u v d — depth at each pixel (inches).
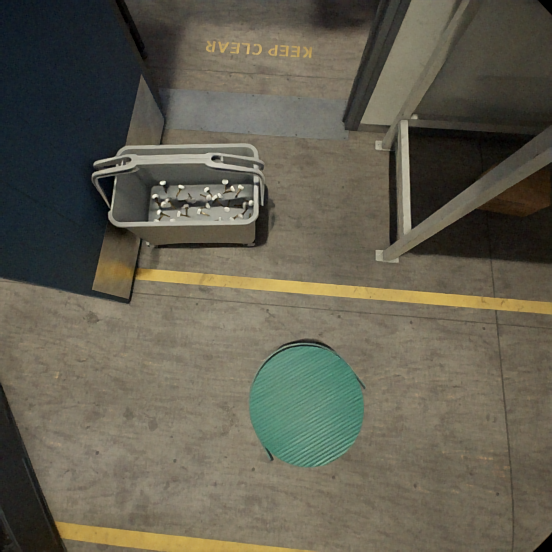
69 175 30.44
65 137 29.49
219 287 45.96
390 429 40.88
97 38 33.12
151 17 59.24
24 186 25.27
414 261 46.57
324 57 56.36
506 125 43.80
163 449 40.63
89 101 32.60
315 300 45.30
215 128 52.73
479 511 38.43
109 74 35.79
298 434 28.91
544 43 34.59
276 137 52.26
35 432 41.35
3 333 44.67
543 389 41.87
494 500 38.70
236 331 44.34
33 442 41.04
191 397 42.20
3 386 42.85
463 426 40.86
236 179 44.60
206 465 40.10
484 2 31.29
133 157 31.29
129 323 44.80
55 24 27.10
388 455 40.12
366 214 48.56
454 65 38.80
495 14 32.33
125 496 39.35
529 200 43.71
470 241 47.25
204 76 55.63
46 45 26.34
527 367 42.60
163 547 37.91
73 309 45.41
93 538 38.23
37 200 26.72
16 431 41.06
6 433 39.62
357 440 40.61
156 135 49.81
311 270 46.43
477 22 33.42
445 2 31.79
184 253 47.34
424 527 38.10
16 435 40.74
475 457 39.94
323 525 38.29
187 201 44.58
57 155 28.64
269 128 52.63
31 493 38.15
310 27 58.15
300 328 44.33
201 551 37.76
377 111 47.57
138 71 42.45
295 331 44.23
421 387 42.13
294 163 50.97
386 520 38.34
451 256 46.69
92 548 37.98
